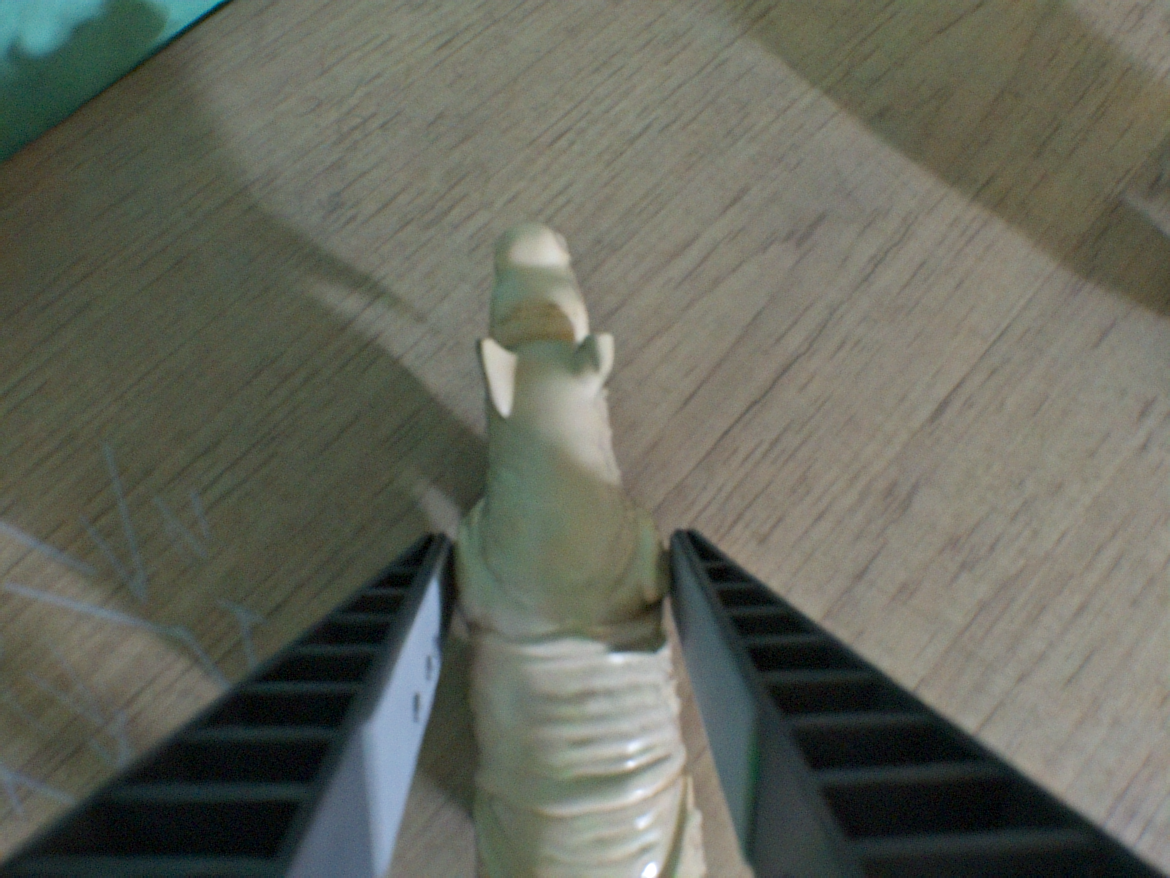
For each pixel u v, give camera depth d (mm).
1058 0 229
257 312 189
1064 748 165
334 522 174
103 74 207
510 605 126
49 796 155
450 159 204
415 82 211
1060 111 216
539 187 202
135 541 171
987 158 210
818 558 176
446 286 193
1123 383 192
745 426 185
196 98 207
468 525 143
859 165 208
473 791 159
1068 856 63
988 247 202
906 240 202
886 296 196
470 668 137
